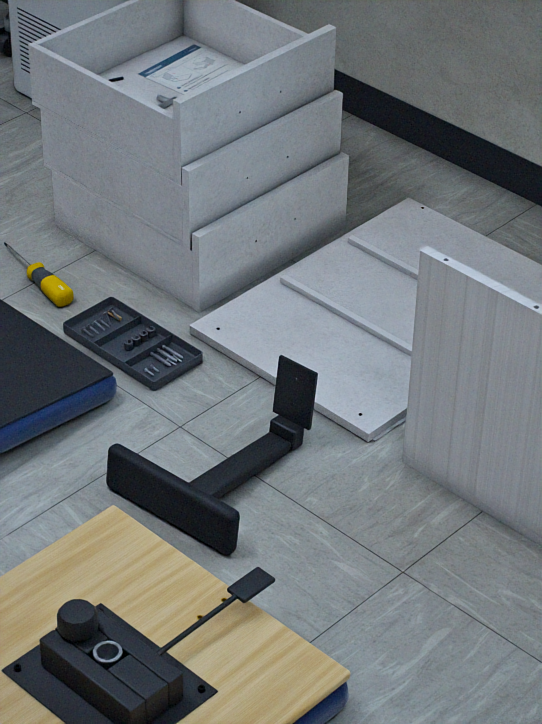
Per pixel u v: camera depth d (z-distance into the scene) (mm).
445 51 3342
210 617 2365
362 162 3450
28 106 3594
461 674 2432
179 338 2974
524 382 2505
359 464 2765
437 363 2616
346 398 2860
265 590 2550
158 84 3189
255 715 2279
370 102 3538
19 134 3509
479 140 3377
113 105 2980
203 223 3000
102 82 2974
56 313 3055
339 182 3196
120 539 2526
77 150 3109
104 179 3090
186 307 3074
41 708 2281
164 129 2912
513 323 2469
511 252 3188
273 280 3108
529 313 2439
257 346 2961
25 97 3622
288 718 2277
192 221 2977
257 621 2407
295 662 2351
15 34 3546
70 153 3128
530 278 3126
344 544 2627
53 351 2877
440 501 2703
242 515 2671
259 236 3093
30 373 2821
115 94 2963
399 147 3496
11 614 2409
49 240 3225
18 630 2386
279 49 2999
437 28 3331
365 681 2420
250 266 3113
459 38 3303
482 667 2443
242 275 3107
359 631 2491
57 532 2635
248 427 2829
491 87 3301
